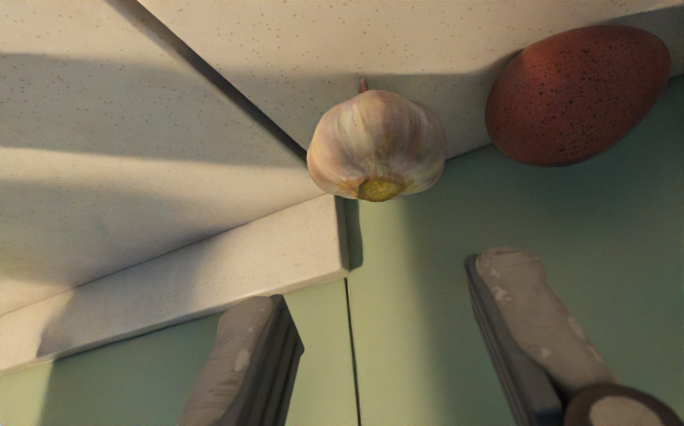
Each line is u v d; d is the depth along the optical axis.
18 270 0.362
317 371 0.264
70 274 0.380
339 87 0.216
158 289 0.347
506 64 0.214
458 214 0.261
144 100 0.210
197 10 0.171
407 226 0.275
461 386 0.222
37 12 0.165
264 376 0.070
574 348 0.057
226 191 0.288
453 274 0.248
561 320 0.062
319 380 0.261
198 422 0.061
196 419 0.062
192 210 0.305
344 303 0.274
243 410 0.063
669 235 0.205
